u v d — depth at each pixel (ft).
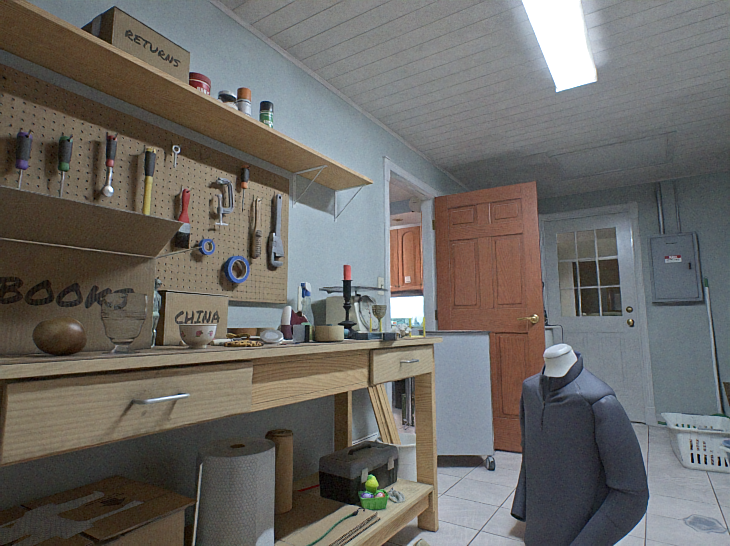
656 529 6.480
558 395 5.735
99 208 2.881
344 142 8.641
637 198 13.997
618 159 12.046
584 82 7.798
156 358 2.909
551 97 8.780
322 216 7.871
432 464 6.529
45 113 4.214
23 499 3.911
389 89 8.462
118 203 4.738
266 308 6.557
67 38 3.864
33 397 2.351
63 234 2.945
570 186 14.421
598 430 5.203
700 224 13.039
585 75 7.579
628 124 9.975
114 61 4.201
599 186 14.435
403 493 6.174
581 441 5.369
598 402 5.257
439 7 6.285
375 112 9.372
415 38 6.962
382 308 6.261
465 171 12.977
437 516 6.491
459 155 11.758
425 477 6.568
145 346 3.425
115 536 3.072
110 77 4.470
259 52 6.833
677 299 12.903
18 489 3.886
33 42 3.916
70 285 3.045
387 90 8.497
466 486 8.240
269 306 6.612
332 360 4.655
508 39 6.995
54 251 2.986
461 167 12.654
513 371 10.588
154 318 3.753
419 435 6.690
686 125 10.034
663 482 8.409
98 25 4.295
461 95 8.690
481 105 9.091
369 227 9.193
